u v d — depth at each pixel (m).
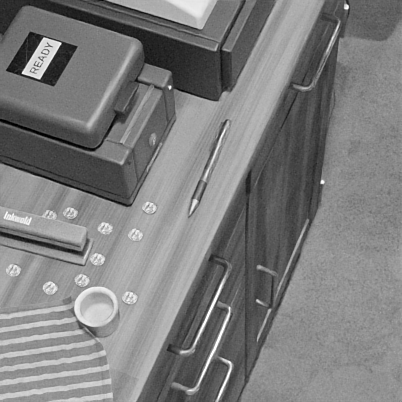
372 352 2.069
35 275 1.127
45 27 1.106
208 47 1.140
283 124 1.407
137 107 1.115
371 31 2.445
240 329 1.672
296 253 2.039
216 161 1.183
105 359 1.071
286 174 1.613
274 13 1.289
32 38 1.099
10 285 1.122
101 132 1.067
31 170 1.175
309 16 1.285
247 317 1.706
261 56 1.258
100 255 1.134
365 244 2.183
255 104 1.225
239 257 1.432
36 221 1.106
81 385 1.065
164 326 1.096
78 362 1.076
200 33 1.149
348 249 2.178
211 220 1.154
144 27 1.154
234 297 1.510
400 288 2.134
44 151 1.120
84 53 1.089
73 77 1.074
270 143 1.361
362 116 2.334
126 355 1.081
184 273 1.124
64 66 1.081
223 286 1.194
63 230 1.101
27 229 1.103
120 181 1.112
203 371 1.284
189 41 1.144
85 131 1.050
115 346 1.086
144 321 1.099
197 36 1.150
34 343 1.087
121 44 1.093
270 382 2.045
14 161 1.173
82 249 1.119
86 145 1.071
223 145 1.200
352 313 2.110
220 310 1.432
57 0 1.175
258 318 1.872
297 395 2.031
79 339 1.087
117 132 1.101
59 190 1.176
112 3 1.171
